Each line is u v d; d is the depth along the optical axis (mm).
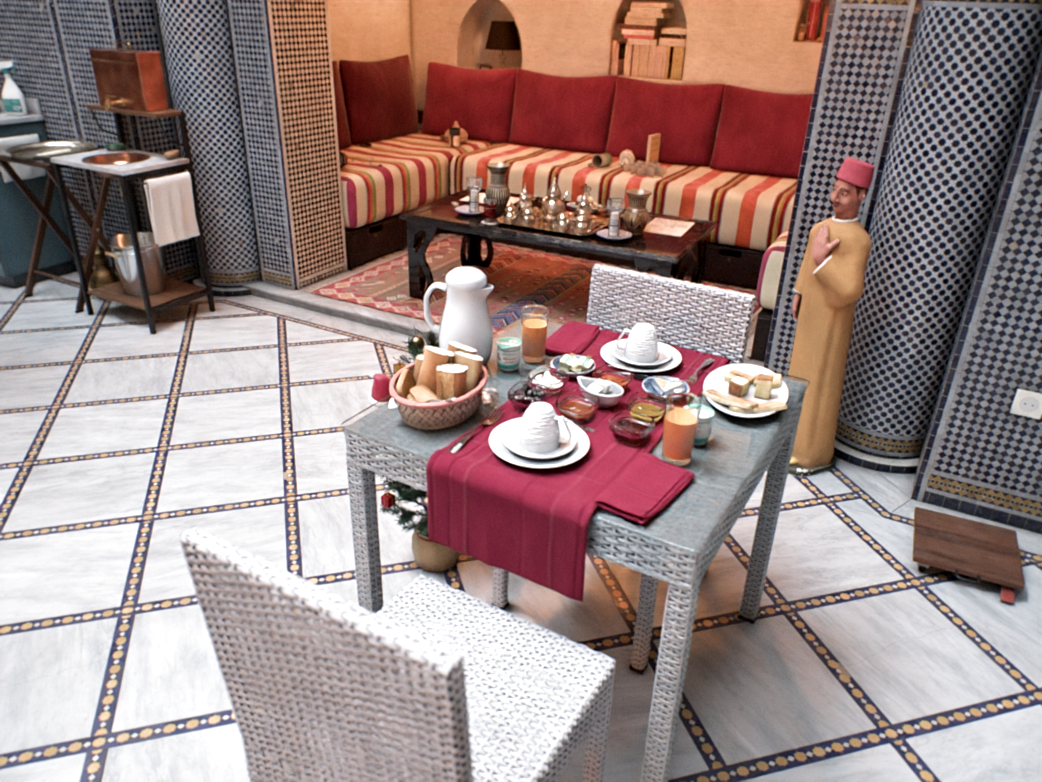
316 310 4290
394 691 976
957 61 2419
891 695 2017
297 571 2381
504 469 1524
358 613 971
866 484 2900
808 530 2637
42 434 3054
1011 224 2352
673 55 5157
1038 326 2421
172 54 3960
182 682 1990
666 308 2174
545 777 1296
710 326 2123
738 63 4966
